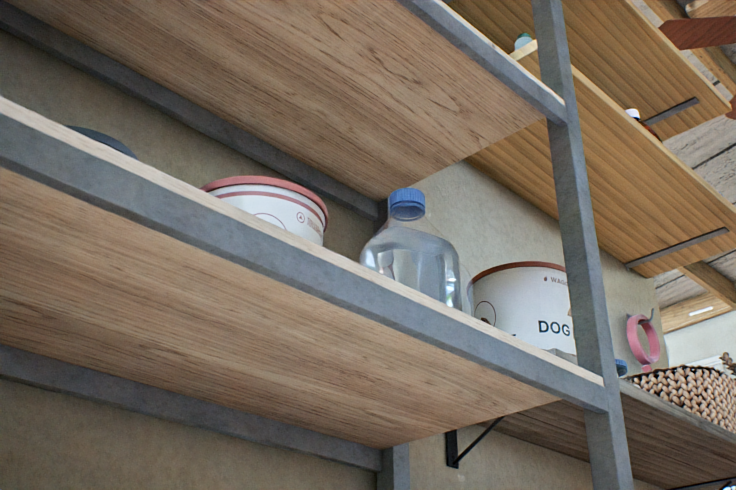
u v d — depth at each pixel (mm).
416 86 1104
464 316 813
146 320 788
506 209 1687
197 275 712
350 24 1005
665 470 1650
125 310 768
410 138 1201
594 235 1078
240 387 946
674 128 2129
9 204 612
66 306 759
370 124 1172
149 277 714
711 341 5378
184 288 733
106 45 1028
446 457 1300
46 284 721
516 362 849
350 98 1123
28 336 814
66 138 552
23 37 973
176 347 844
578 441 1470
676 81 1973
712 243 1928
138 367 888
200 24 1000
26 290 730
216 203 629
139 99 1072
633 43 1860
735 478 1698
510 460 1419
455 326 794
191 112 1116
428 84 1101
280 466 1061
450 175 1577
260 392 961
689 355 5446
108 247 669
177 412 948
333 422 1059
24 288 727
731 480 1712
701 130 3989
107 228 643
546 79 1187
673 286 5378
